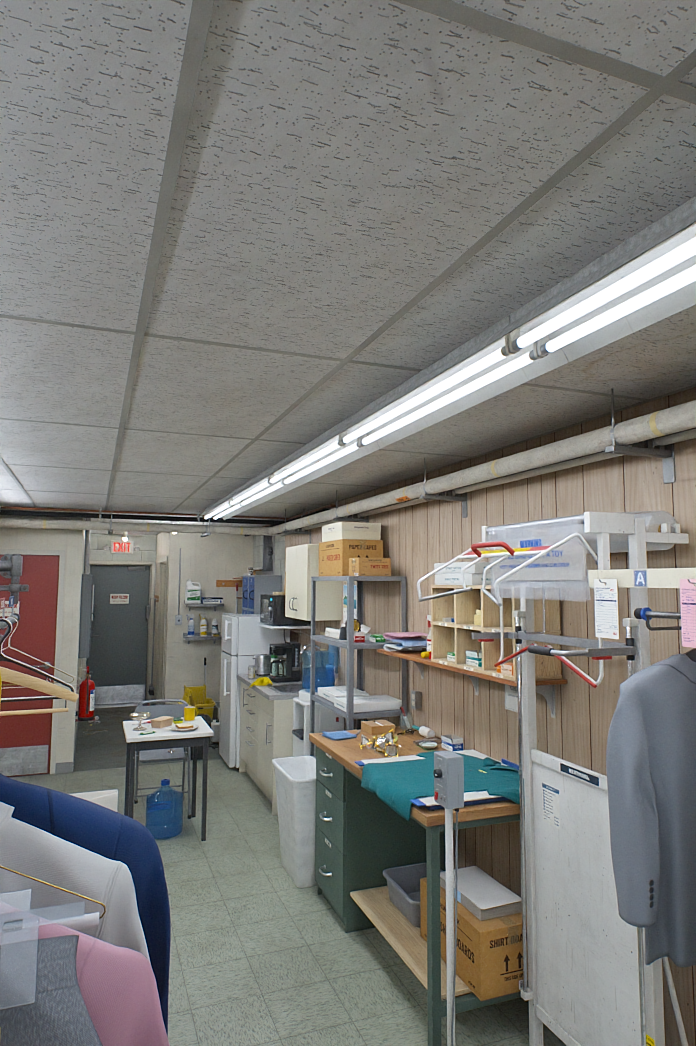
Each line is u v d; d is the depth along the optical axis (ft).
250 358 6.652
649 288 4.673
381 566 14.143
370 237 4.310
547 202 3.910
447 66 2.885
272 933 11.113
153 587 32.083
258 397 8.044
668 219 3.989
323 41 2.756
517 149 3.432
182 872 13.422
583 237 4.293
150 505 19.627
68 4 2.581
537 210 3.994
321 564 15.869
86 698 21.321
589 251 4.469
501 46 2.777
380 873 11.434
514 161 3.530
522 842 8.414
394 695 14.578
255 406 8.460
